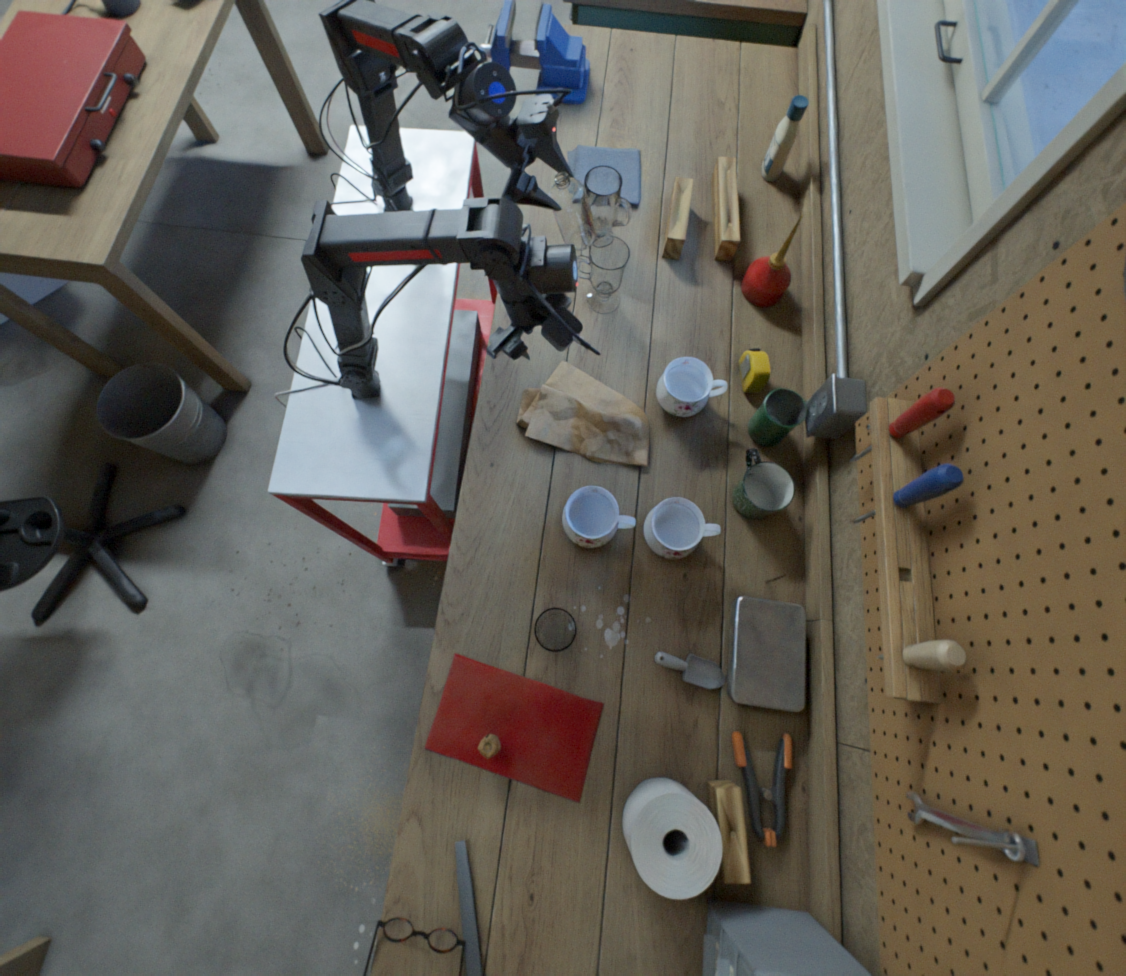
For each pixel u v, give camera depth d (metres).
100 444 2.032
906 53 0.918
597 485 1.076
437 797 0.906
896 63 0.911
